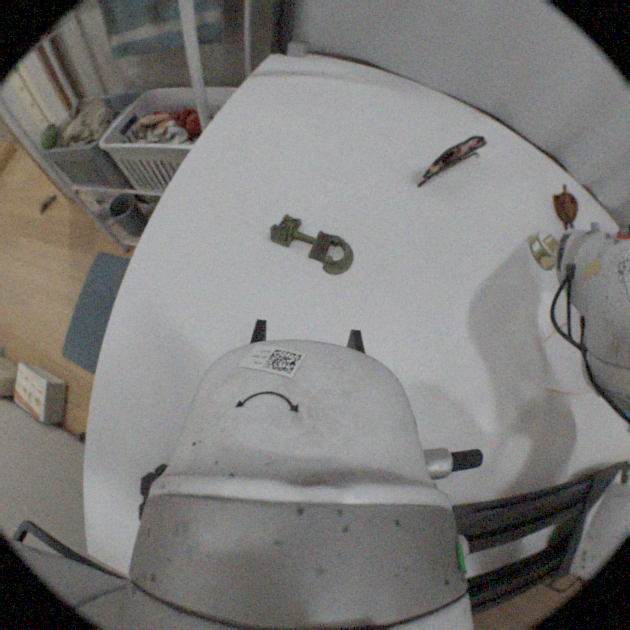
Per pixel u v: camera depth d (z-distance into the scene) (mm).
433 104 331
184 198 229
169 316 201
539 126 326
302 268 225
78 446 767
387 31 274
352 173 259
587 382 128
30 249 1021
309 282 223
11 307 916
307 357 75
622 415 85
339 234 238
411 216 255
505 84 288
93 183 582
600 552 89
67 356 936
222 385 69
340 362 76
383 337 219
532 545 173
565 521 184
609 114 194
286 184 245
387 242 242
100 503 146
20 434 529
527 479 199
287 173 249
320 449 51
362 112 294
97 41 303
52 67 289
